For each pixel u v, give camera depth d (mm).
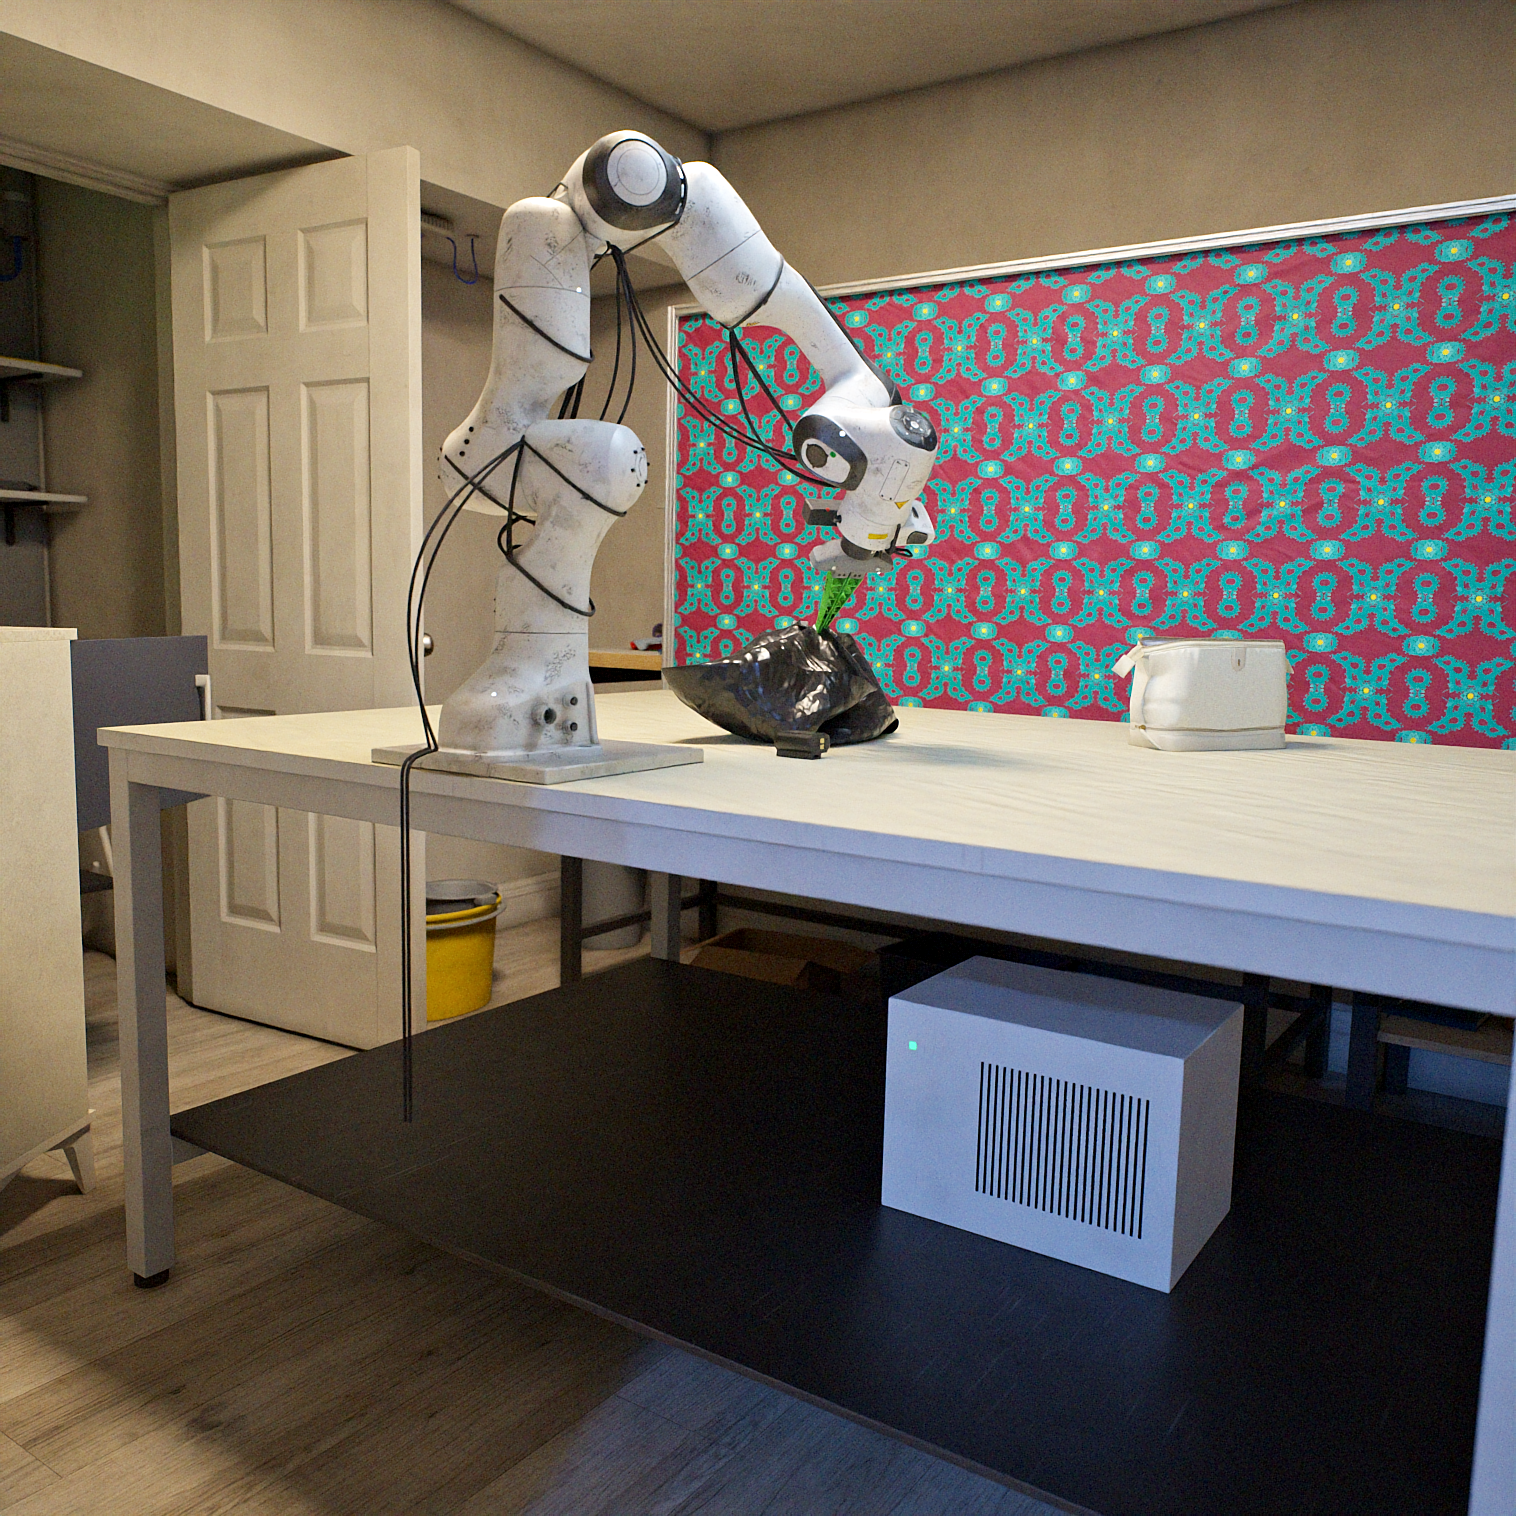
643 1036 2408
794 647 1863
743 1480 1554
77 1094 2205
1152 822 1252
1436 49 2718
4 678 1988
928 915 1154
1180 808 1345
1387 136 2783
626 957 3805
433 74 2938
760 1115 2051
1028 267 2363
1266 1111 2117
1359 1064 2501
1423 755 1917
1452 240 2006
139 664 2350
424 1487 1529
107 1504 1488
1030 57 3172
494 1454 1590
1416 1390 1363
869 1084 2195
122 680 2301
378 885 2885
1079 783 1519
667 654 2899
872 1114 2066
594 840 1365
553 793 1379
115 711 2283
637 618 4067
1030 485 2417
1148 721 1919
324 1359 1778
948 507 2512
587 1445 1611
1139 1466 1231
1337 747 2004
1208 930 1018
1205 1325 1478
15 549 3632
